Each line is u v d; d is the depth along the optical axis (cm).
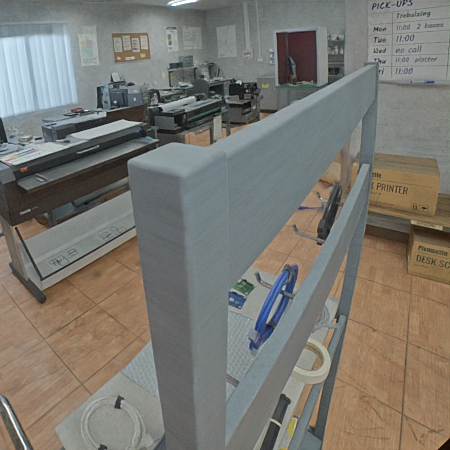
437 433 90.9
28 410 118.3
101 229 265.2
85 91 574.6
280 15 680.4
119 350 149.6
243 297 78.4
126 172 248.2
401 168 163.2
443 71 159.7
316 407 106.9
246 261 14.6
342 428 98.3
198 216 10.2
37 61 490.8
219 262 11.7
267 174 15.2
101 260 233.4
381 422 97.9
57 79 521.2
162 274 11.4
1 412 35.7
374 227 209.4
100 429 48.6
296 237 229.1
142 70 675.4
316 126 21.5
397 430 94.6
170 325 11.9
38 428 110.6
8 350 151.6
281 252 214.4
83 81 569.2
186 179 9.5
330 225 61.2
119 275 213.5
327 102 23.6
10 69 460.5
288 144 17.2
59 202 205.7
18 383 131.6
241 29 762.3
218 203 11.1
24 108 483.9
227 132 536.4
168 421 14.5
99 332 163.0
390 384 109.8
